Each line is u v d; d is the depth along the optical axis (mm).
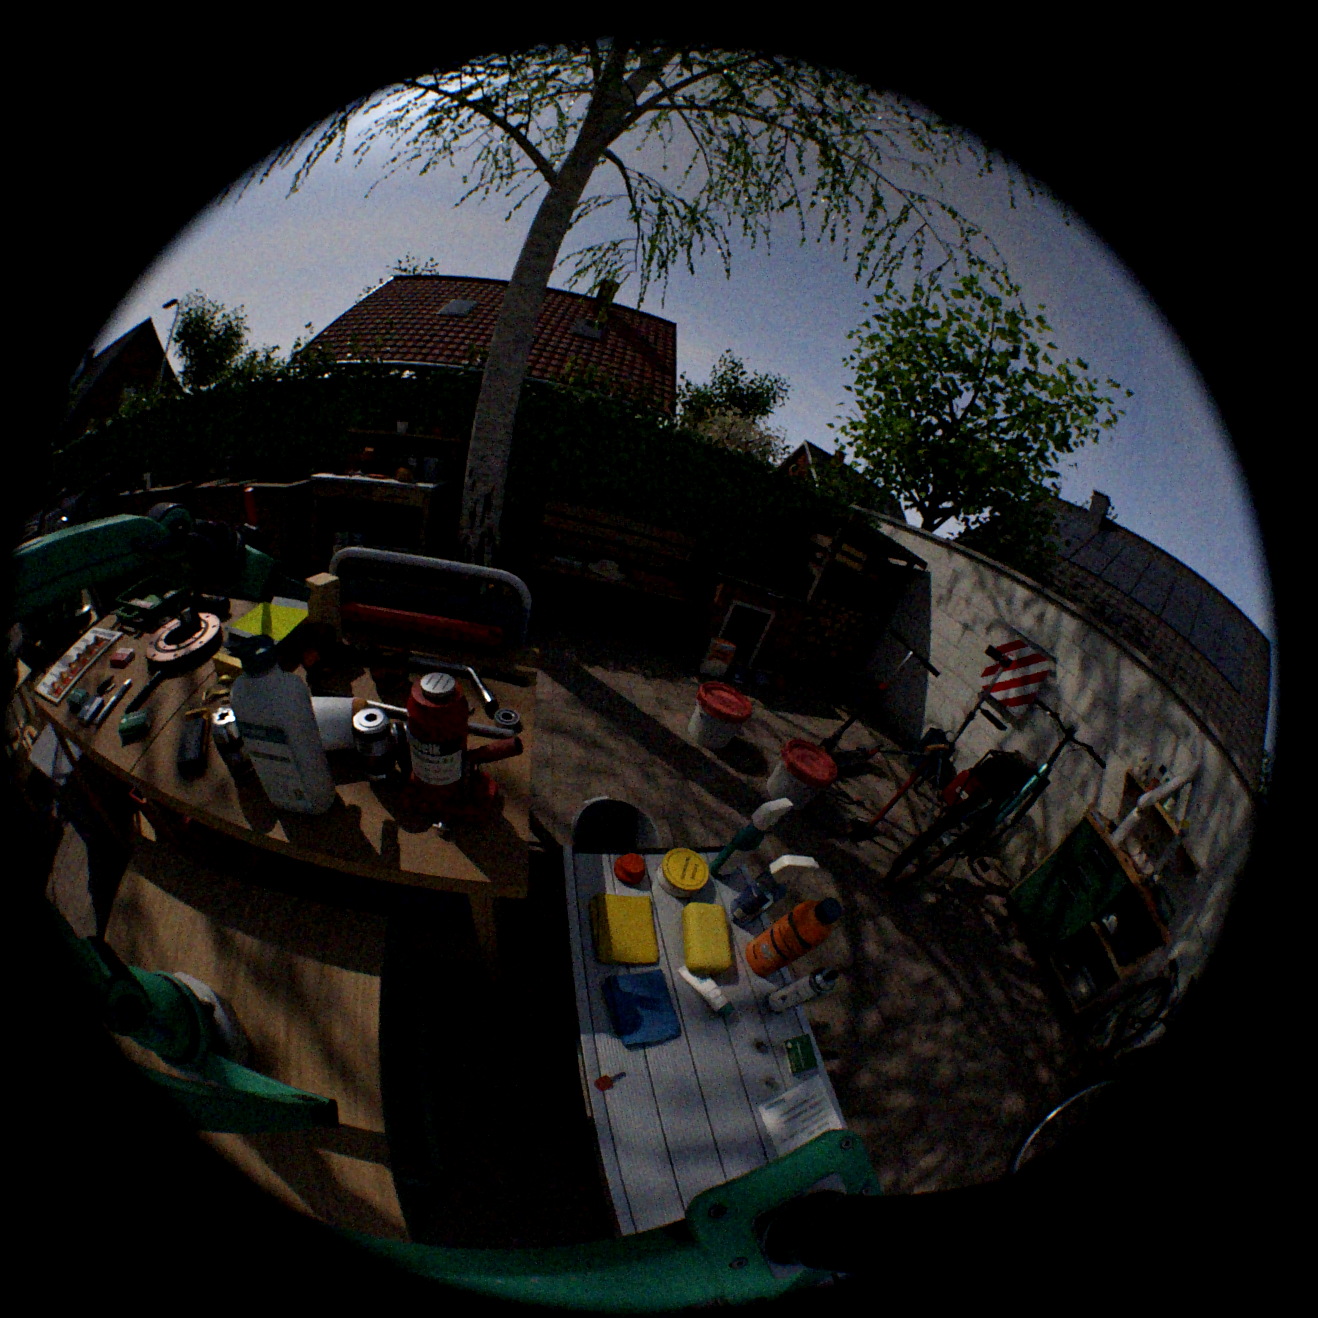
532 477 2699
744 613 3554
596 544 2826
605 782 1620
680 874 725
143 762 227
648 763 1811
